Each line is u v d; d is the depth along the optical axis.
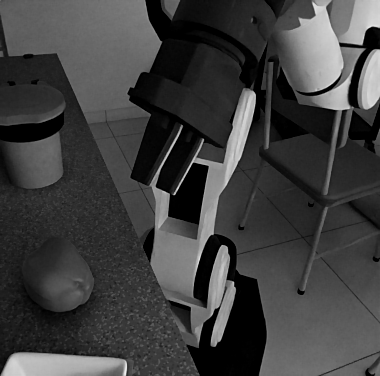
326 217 2.089
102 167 0.766
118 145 2.564
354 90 0.540
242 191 2.234
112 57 2.599
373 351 1.477
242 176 2.354
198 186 0.847
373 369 1.372
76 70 2.559
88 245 0.598
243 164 2.459
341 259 1.849
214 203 0.874
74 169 0.756
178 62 0.345
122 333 0.483
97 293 0.529
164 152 0.357
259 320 1.355
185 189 0.860
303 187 1.523
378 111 2.365
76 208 0.665
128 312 0.507
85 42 2.488
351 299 1.666
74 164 0.770
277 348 1.467
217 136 0.390
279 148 1.700
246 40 0.349
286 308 1.612
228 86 0.381
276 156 1.648
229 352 1.254
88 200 0.684
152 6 0.676
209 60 0.345
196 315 0.963
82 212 0.658
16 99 0.645
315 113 1.366
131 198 2.133
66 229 0.623
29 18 2.305
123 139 2.629
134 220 1.992
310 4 0.395
